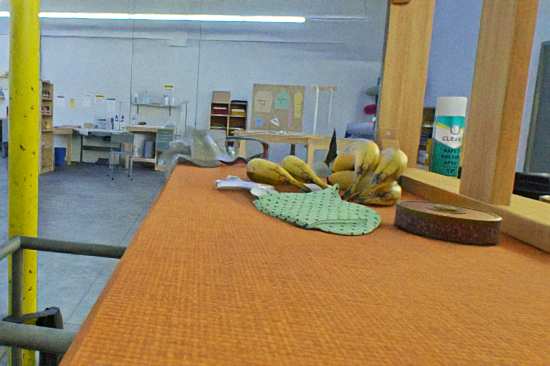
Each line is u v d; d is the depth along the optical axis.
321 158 9.205
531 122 4.747
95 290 2.560
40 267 2.895
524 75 0.480
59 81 9.951
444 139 0.971
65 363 0.183
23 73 1.427
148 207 5.131
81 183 6.711
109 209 4.890
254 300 0.248
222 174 0.884
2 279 2.648
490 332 0.224
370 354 0.195
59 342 0.783
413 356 0.195
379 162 0.627
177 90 9.539
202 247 0.349
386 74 1.016
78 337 0.210
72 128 9.156
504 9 0.503
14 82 1.431
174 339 0.198
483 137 0.530
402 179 0.822
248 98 9.313
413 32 0.990
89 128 9.703
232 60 9.281
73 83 9.903
